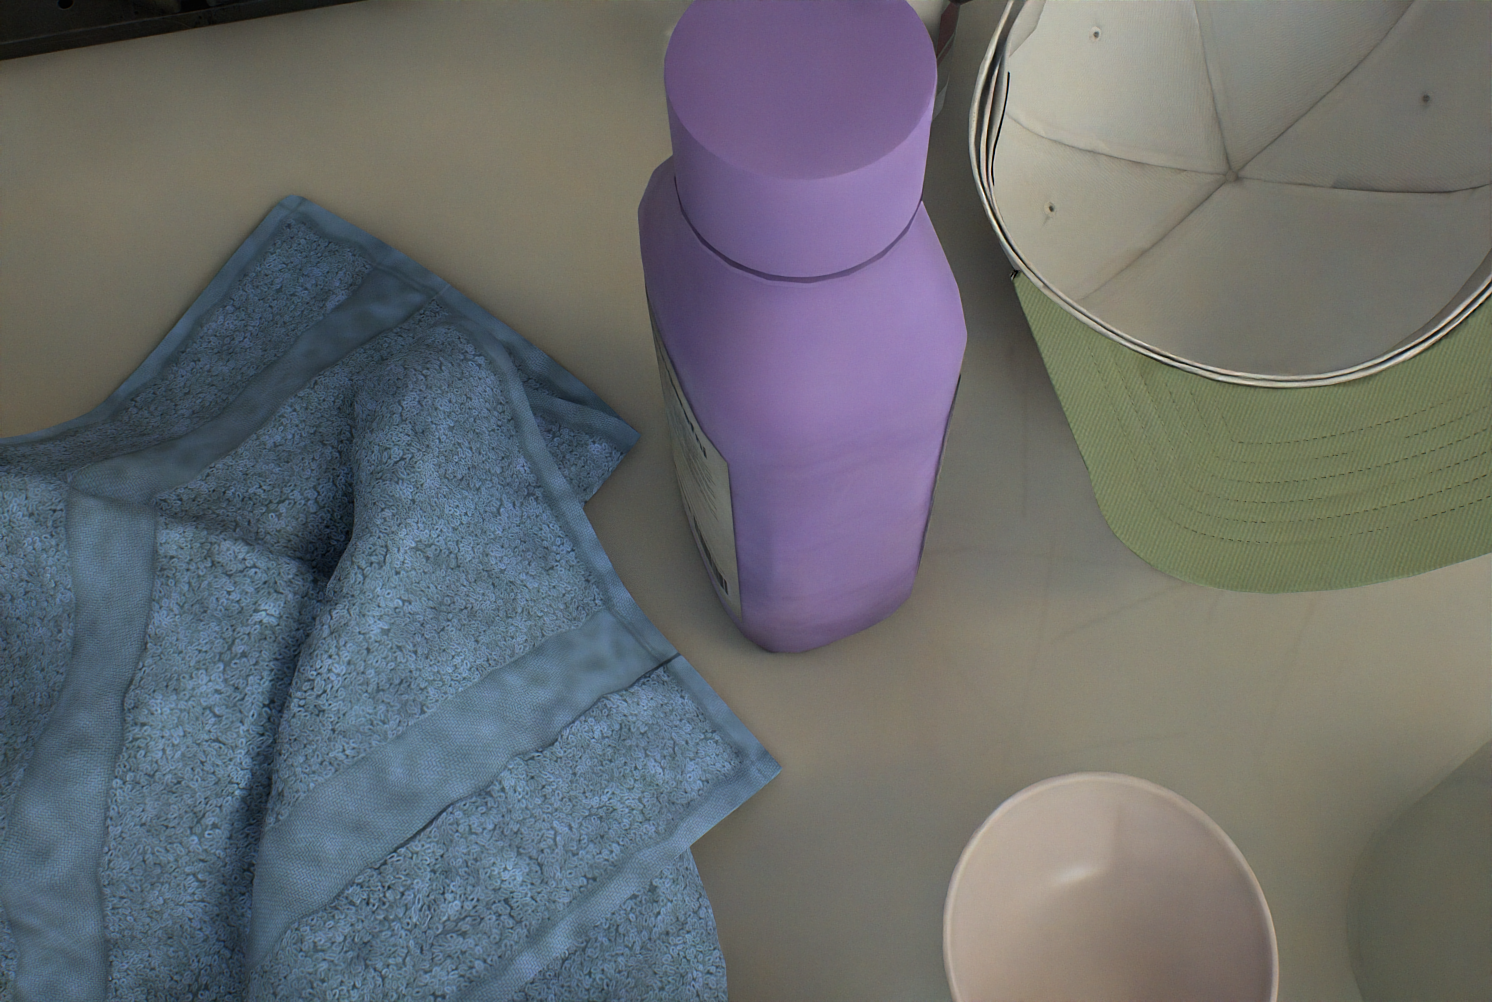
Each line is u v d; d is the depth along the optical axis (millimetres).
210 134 600
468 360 503
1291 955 462
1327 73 571
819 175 288
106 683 447
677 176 320
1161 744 491
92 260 573
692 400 371
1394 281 540
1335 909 468
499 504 493
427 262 573
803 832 478
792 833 478
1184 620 510
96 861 432
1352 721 495
